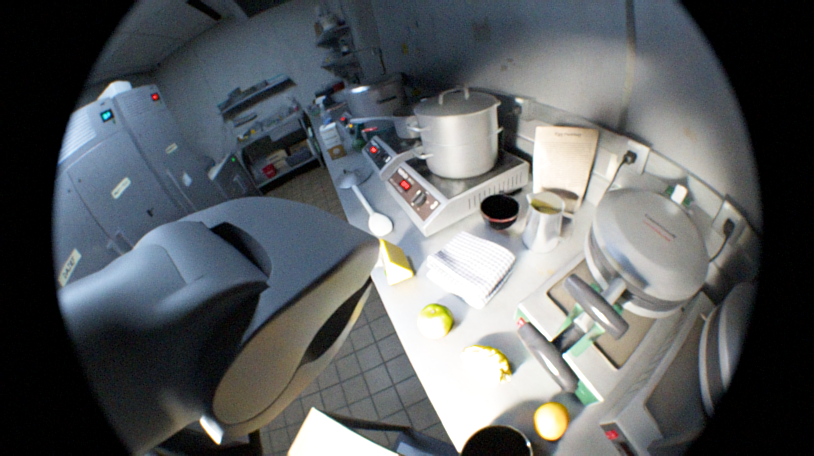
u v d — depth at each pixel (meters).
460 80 1.047
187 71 2.113
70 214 0.350
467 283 0.509
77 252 0.376
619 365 0.285
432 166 0.768
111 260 0.597
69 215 0.342
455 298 0.571
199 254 0.067
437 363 0.469
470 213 0.744
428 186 0.755
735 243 0.222
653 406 0.207
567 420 0.281
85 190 0.464
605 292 0.261
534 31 0.551
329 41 2.734
